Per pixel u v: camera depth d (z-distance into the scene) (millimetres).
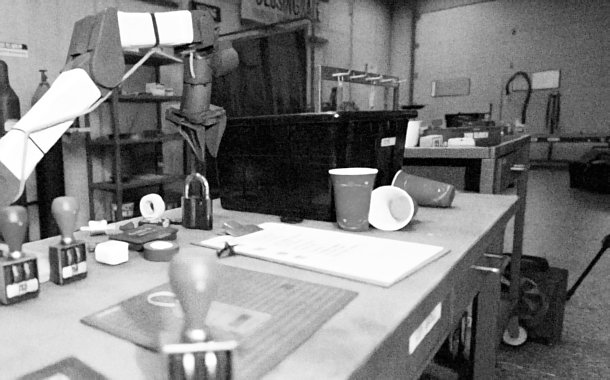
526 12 7933
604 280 2566
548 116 7506
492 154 1191
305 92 3623
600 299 2311
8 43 3469
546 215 4236
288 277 585
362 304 499
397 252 669
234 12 5525
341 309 488
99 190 4216
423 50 9091
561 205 4656
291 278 581
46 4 3685
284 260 658
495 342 1140
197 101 901
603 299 2310
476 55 8500
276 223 905
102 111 4176
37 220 3768
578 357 1778
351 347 406
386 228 830
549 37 7763
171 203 4431
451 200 1003
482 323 1147
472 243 722
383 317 464
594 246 3211
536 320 1970
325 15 7200
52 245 604
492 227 825
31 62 3625
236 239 787
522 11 7966
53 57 3767
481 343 1154
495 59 8310
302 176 924
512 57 8138
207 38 851
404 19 9305
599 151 5586
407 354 572
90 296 561
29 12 3582
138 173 4559
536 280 1888
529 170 7585
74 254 615
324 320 456
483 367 1157
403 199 902
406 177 1043
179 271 301
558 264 2867
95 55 696
